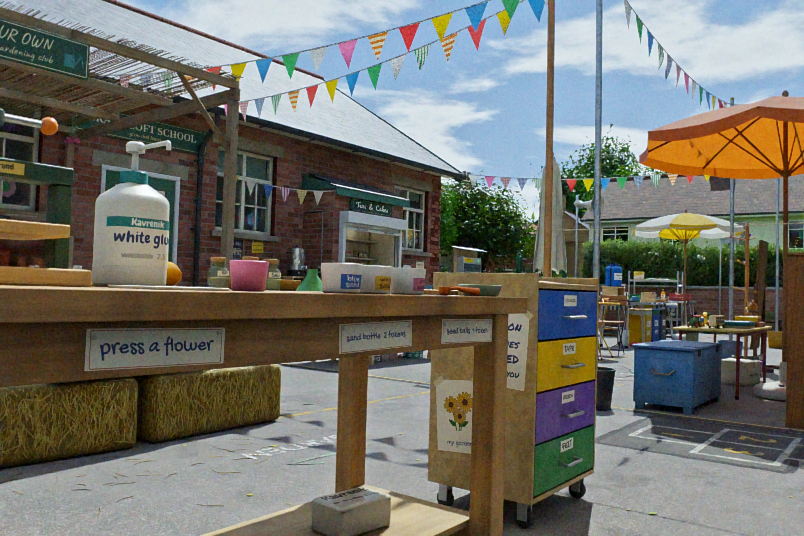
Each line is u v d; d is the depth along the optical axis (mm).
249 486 2677
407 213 11830
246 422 3796
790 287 4213
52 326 895
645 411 4624
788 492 2755
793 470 3115
